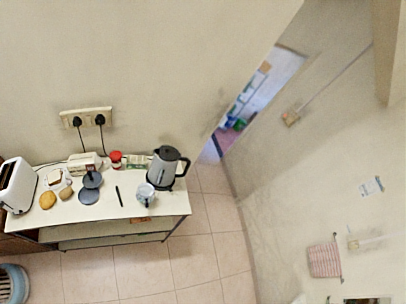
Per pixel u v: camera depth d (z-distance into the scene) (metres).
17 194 0.348
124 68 0.253
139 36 0.151
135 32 0.135
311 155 0.866
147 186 0.663
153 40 0.173
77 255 1.180
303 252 1.130
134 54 0.209
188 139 0.717
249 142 1.558
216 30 0.147
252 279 1.848
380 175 0.350
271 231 1.511
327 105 0.509
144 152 0.759
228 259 1.777
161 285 1.415
